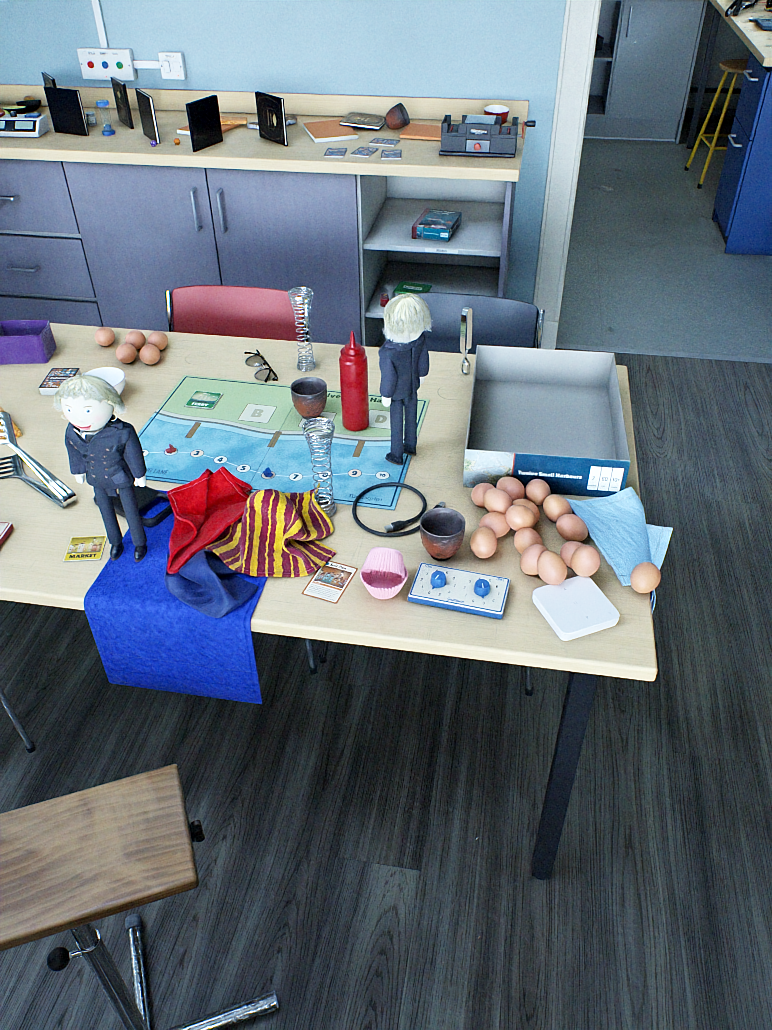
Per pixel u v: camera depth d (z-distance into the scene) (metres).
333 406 1.746
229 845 1.786
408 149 2.661
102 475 1.267
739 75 5.923
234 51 2.925
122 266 2.950
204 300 2.154
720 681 2.116
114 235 2.880
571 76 2.777
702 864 1.743
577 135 2.889
